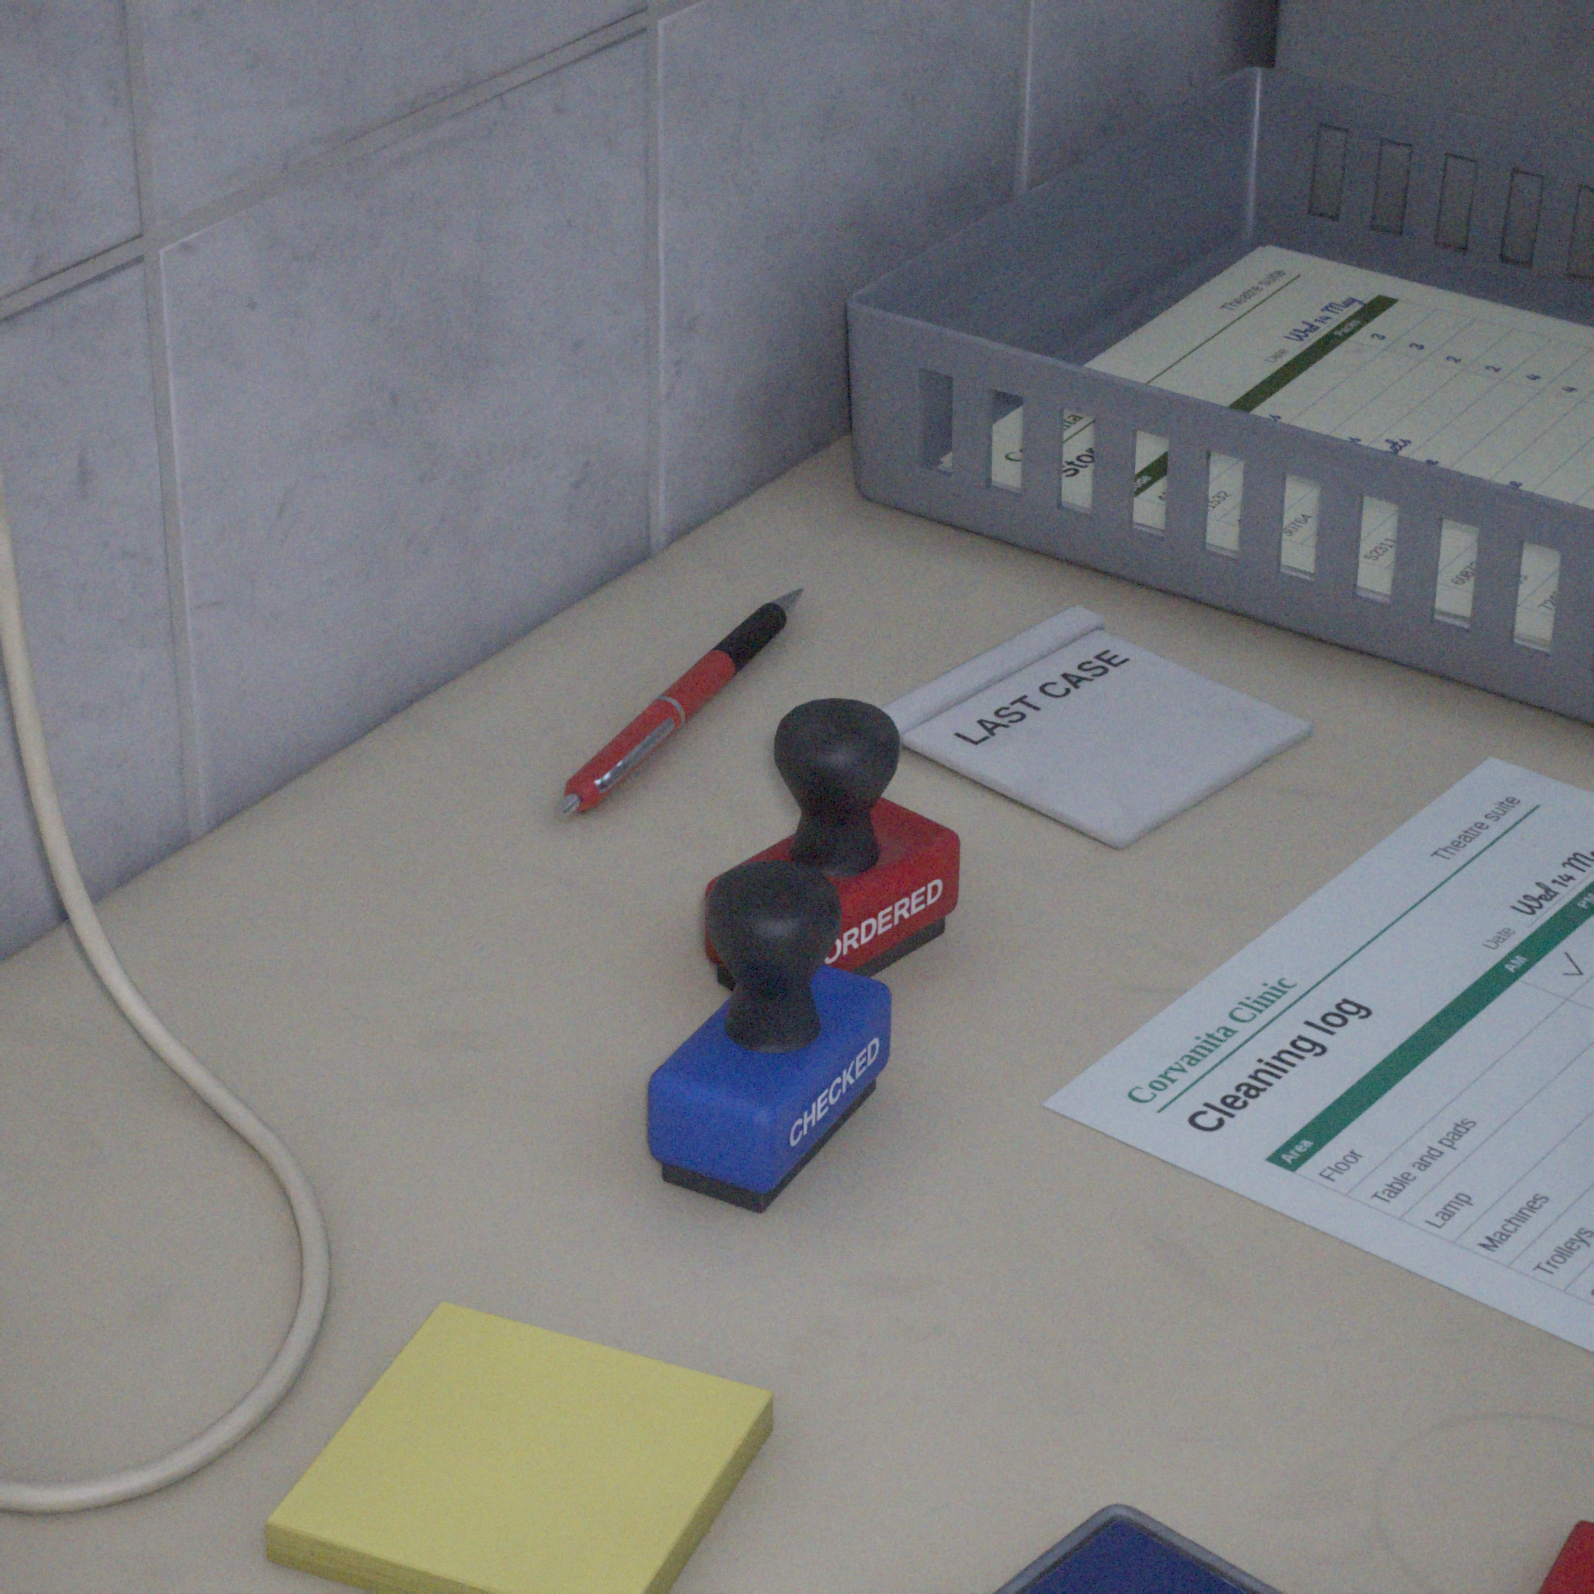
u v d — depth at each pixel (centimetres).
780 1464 77.6
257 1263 83.1
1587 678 103.5
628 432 110.6
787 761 90.0
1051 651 106.5
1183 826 99.6
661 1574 73.6
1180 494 108.6
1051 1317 81.8
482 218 101.6
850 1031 86.1
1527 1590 74.7
